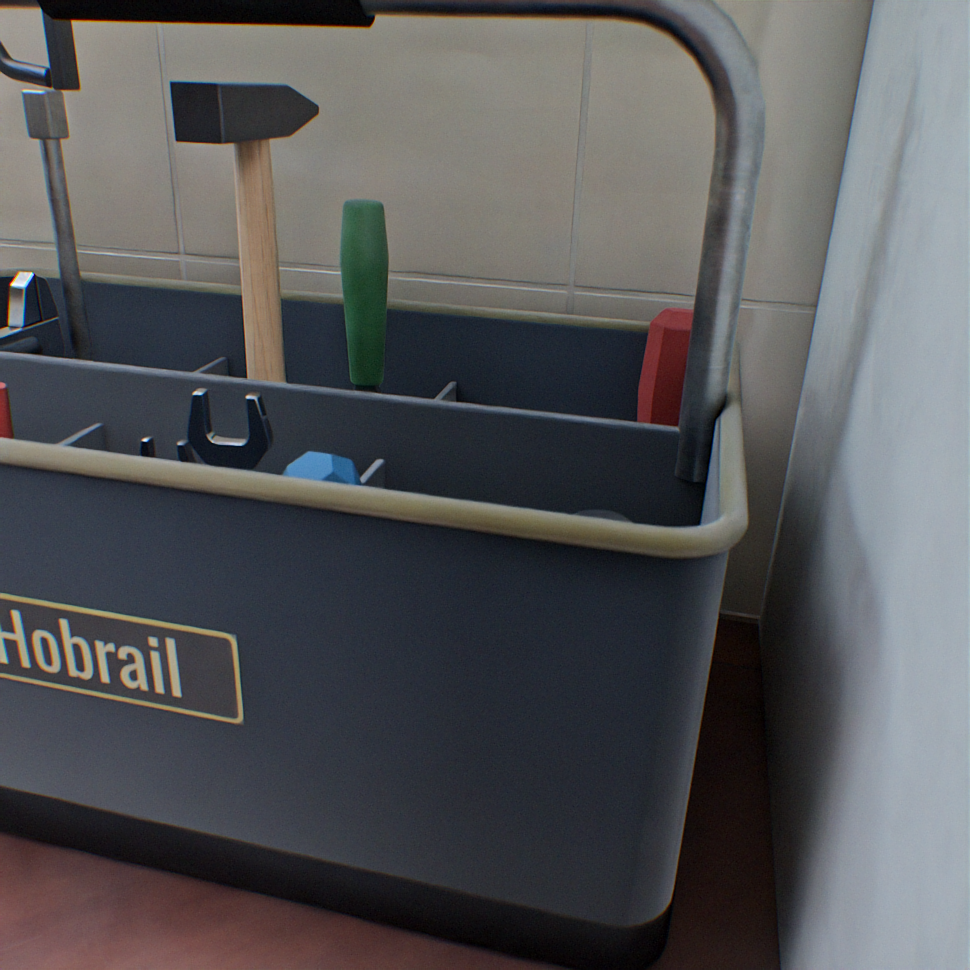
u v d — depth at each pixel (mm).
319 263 564
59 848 397
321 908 373
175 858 379
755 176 339
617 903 331
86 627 340
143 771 364
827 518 381
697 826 422
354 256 430
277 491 291
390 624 306
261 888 373
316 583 307
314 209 552
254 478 294
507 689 305
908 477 258
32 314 499
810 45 456
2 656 357
